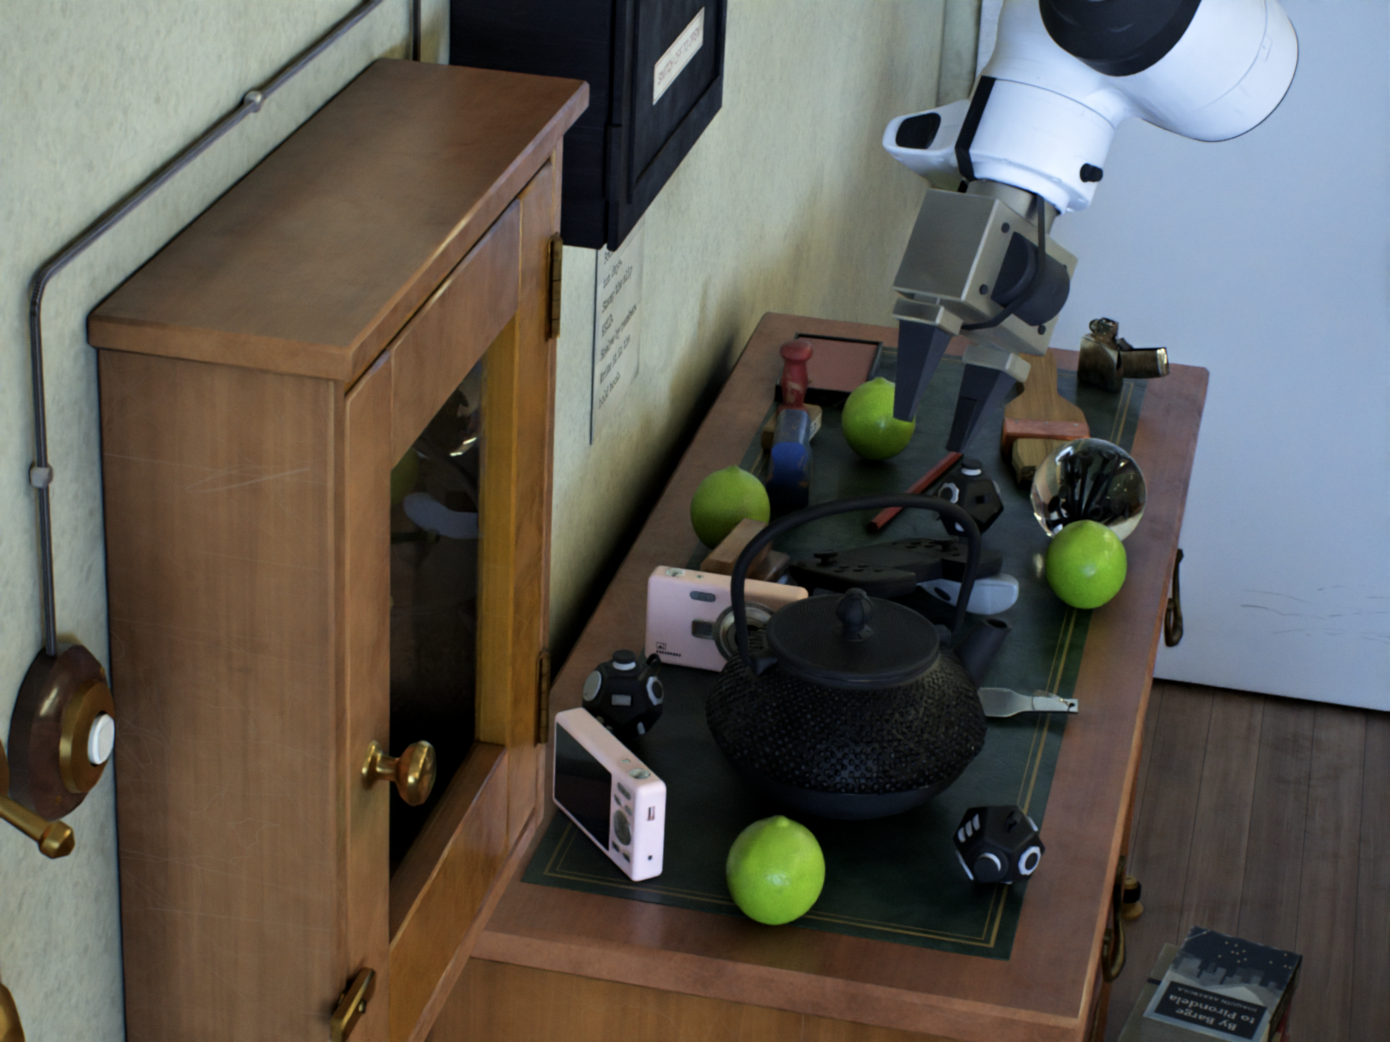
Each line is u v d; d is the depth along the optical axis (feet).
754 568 6.499
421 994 4.551
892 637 5.726
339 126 4.411
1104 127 5.785
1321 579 12.388
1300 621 12.485
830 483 7.146
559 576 6.490
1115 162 11.853
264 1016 4.134
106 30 3.667
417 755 4.060
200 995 4.144
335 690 3.899
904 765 5.586
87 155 3.663
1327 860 11.530
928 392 7.670
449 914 4.654
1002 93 5.761
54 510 3.713
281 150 4.303
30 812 3.320
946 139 5.837
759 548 5.563
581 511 6.614
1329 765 12.190
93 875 4.013
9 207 3.462
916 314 5.698
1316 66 11.524
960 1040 5.284
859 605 5.684
